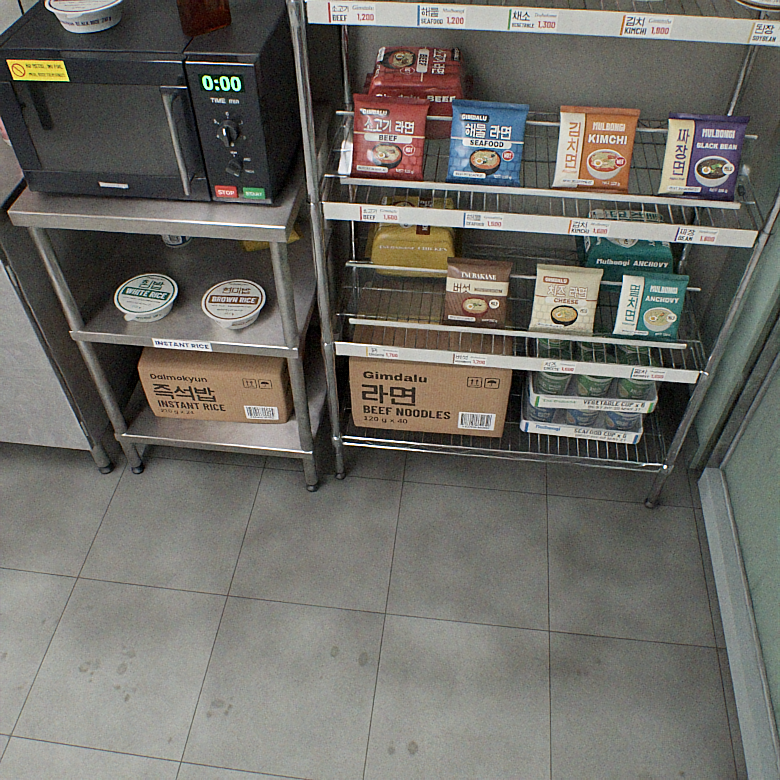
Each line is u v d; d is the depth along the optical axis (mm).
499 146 1440
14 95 1343
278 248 1483
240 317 1693
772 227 1366
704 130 1386
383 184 1495
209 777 1601
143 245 1951
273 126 1395
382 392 1905
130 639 1813
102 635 1820
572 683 1730
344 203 1460
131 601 1881
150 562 1955
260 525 2028
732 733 1646
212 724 1677
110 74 1291
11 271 1550
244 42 1301
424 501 2074
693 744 1632
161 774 1605
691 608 1849
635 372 1690
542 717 1679
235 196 1444
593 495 2080
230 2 1427
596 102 1710
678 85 1657
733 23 1123
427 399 1905
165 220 1450
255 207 1473
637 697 1705
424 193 1947
